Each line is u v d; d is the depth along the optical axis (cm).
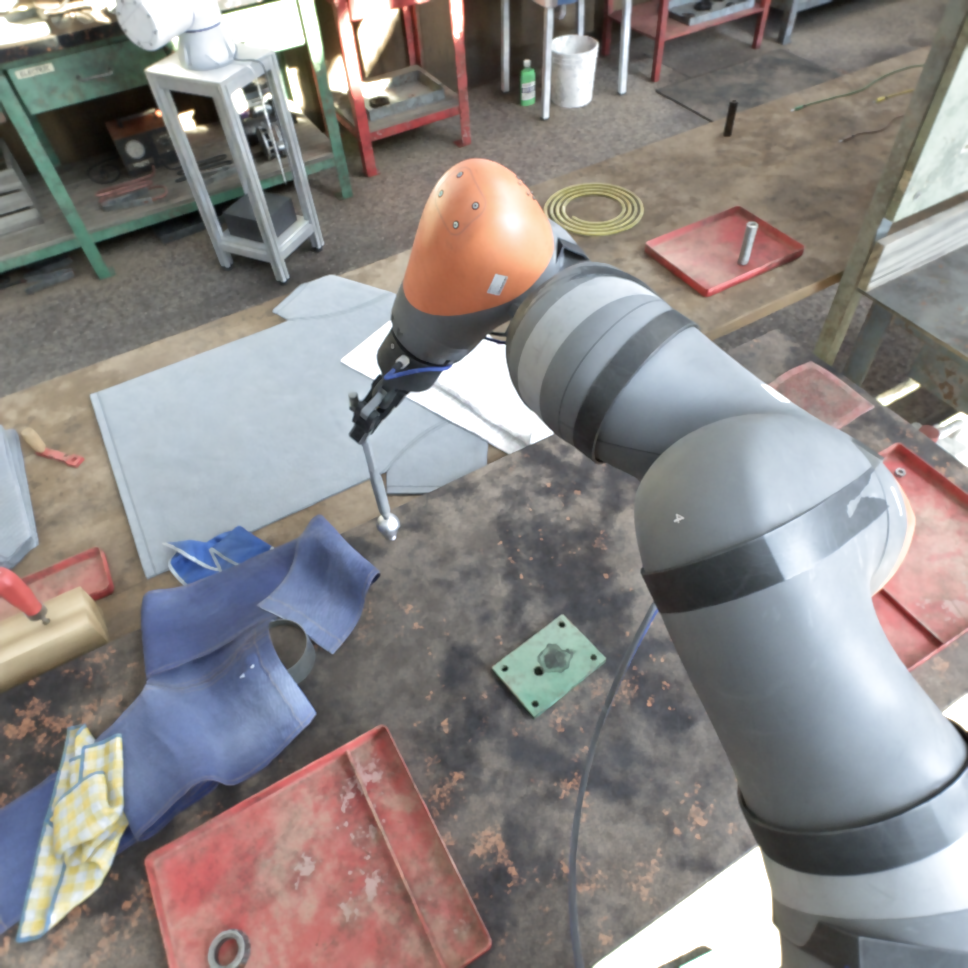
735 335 262.5
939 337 129.3
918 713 37.4
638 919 76.2
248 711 91.7
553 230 71.0
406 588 103.5
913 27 428.6
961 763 37.4
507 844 81.5
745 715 39.2
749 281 144.4
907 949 34.8
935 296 136.6
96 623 103.9
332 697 93.7
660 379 51.6
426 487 121.1
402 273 161.4
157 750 86.1
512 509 111.5
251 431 131.9
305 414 133.9
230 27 271.3
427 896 78.4
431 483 121.6
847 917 36.7
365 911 77.9
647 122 371.2
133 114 310.9
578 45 383.5
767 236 153.6
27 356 278.0
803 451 40.3
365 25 358.4
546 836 81.8
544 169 346.6
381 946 75.7
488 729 89.9
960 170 130.7
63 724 93.5
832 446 41.9
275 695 90.5
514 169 348.3
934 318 132.6
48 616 101.6
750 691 38.5
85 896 80.0
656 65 393.9
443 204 65.0
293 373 141.4
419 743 89.3
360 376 139.7
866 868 36.3
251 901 79.1
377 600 102.6
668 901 77.0
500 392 133.5
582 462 116.7
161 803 82.7
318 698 93.7
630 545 106.0
